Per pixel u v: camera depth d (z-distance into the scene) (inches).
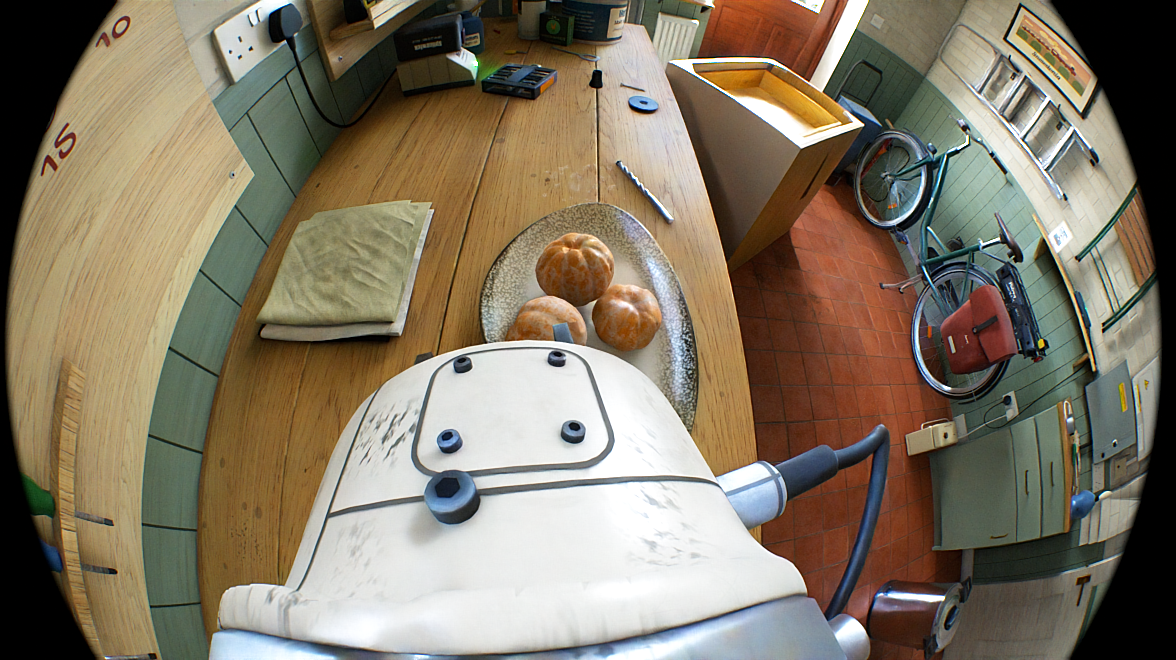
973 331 34.48
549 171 16.19
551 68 21.70
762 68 46.39
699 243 15.06
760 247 59.58
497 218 14.64
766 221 46.32
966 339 36.71
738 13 54.96
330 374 11.13
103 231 2.95
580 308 12.76
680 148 18.15
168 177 5.60
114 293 4.00
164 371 7.01
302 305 11.46
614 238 14.23
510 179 15.76
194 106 5.53
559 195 15.51
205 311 9.43
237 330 11.30
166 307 6.84
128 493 3.91
